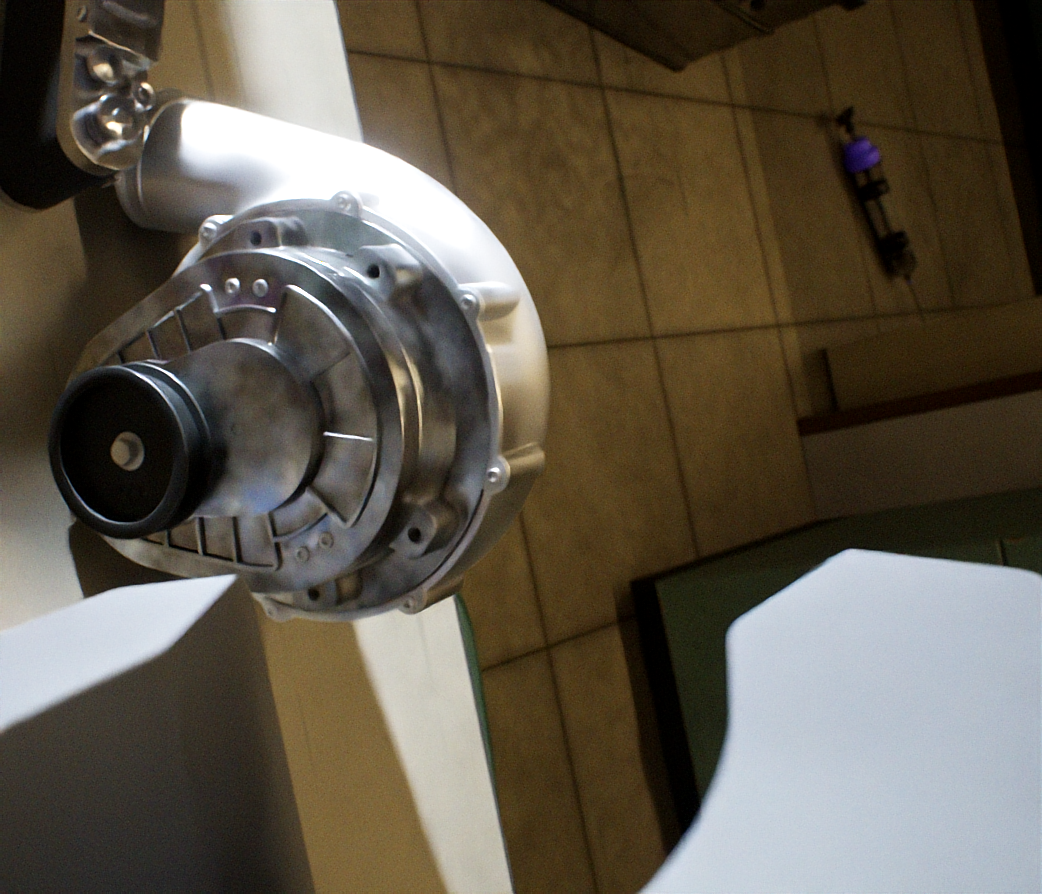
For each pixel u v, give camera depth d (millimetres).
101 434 507
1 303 540
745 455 2374
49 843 91
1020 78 3688
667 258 2295
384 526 484
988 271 3336
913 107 3163
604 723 1972
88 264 572
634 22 2241
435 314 506
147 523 494
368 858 631
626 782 1987
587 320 2101
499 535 542
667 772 2063
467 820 681
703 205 2408
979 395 2309
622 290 2183
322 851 612
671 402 2233
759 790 68
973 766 70
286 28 679
